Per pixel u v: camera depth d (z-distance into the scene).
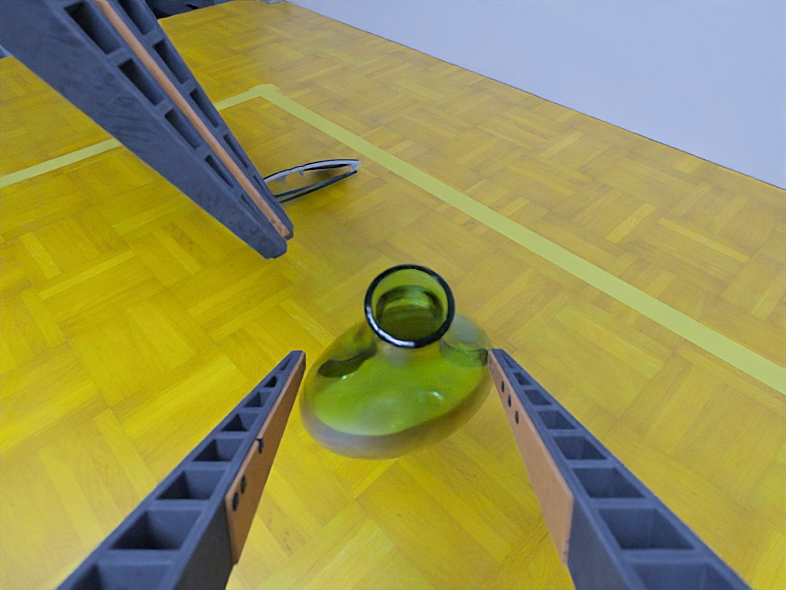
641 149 0.601
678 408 0.354
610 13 0.579
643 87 0.593
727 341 0.396
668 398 0.360
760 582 0.278
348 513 0.305
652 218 0.507
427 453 0.332
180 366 0.383
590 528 0.087
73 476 0.323
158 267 0.461
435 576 0.281
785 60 0.485
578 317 0.415
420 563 0.286
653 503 0.091
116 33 0.112
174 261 0.467
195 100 0.135
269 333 0.405
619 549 0.080
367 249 0.477
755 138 0.536
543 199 0.531
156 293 0.438
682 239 0.484
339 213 0.517
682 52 0.545
